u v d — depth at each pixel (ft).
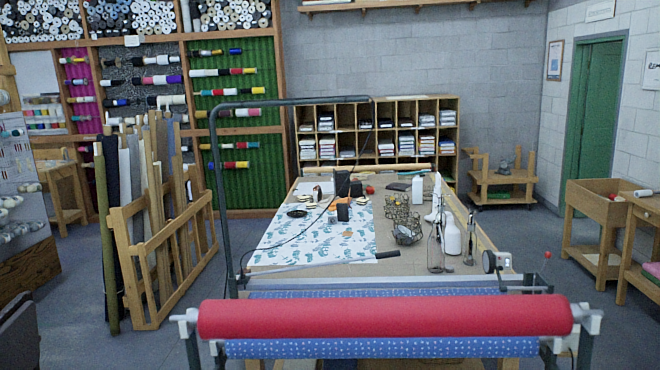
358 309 4.225
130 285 10.296
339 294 6.126
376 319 4.171
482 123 18.429
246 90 17.129
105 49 17.352
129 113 17.996
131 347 9.954
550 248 13.990
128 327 10.771
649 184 11.442
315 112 16.712
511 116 18.278
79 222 19.009
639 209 9.685
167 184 12.768
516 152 18.351
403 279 5.954
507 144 18.603
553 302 4.127
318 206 10.171
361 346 4.999
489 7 17.195
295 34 17.910
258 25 16.418
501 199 17.813
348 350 5.021
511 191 18.836
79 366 9.381
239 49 16.711
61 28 16.834
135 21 17.140
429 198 10.345
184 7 16.419
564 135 16.110
